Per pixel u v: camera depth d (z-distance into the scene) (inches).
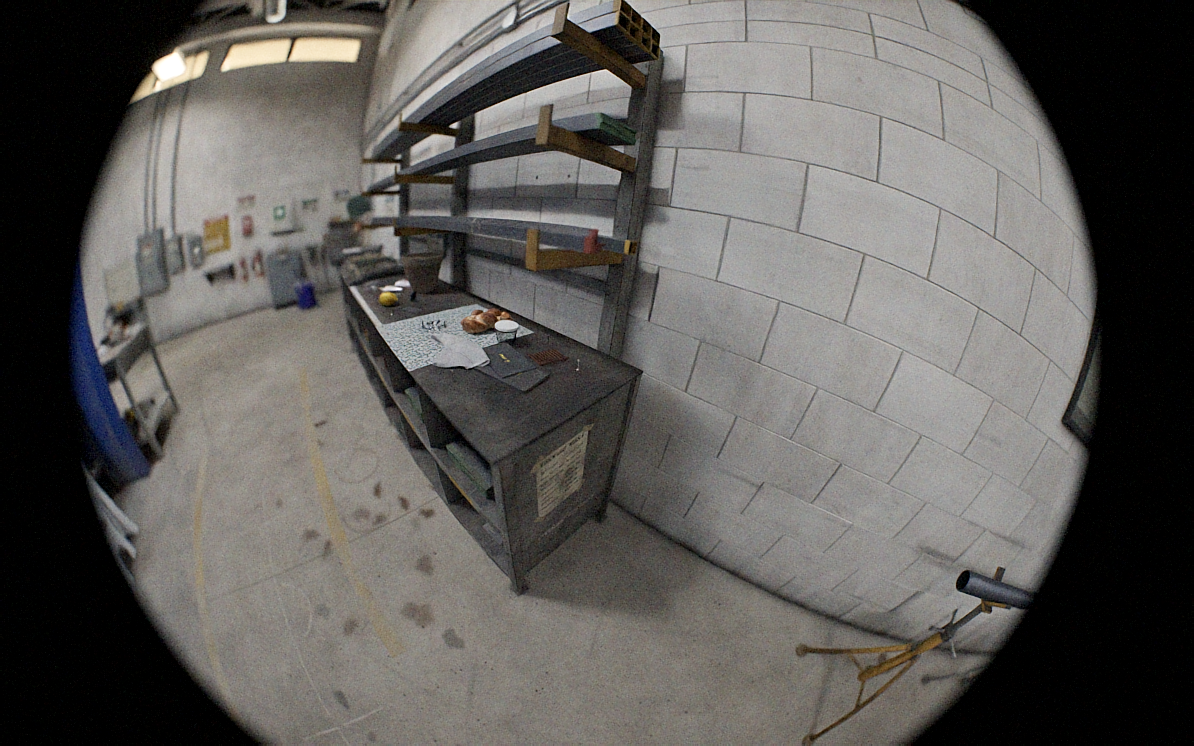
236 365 69.20
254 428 49.13
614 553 45.72
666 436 43.75
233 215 86.03
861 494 24.76
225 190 74.40
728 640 28.94
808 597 30.54
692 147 29.64
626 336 43.98
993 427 10.93
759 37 18.47
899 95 11.38
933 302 16.44
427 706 15.79
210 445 36.09
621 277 37.65
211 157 55.27
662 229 35.63
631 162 31.01
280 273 118.18
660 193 34.25
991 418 11.28
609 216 40.14
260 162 87.35
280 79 67.21
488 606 33.61
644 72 26.30
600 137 24.37
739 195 28.17
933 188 13.10
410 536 41.69
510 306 61.03
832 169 20.50
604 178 38.72
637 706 20.23
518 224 33.08
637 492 51.05
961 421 14.75
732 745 11.14
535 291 54.85
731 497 38.31
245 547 23.07
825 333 25.90
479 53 47.29
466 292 63.15
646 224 36.85
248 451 42.14
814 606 29.66
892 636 16.63
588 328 48.46
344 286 86.02
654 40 21.34
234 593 13.92
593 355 41.33
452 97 34.96
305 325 111.33
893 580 19.75
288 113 86.15
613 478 46.91
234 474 34.57
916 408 19.30
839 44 12.93
